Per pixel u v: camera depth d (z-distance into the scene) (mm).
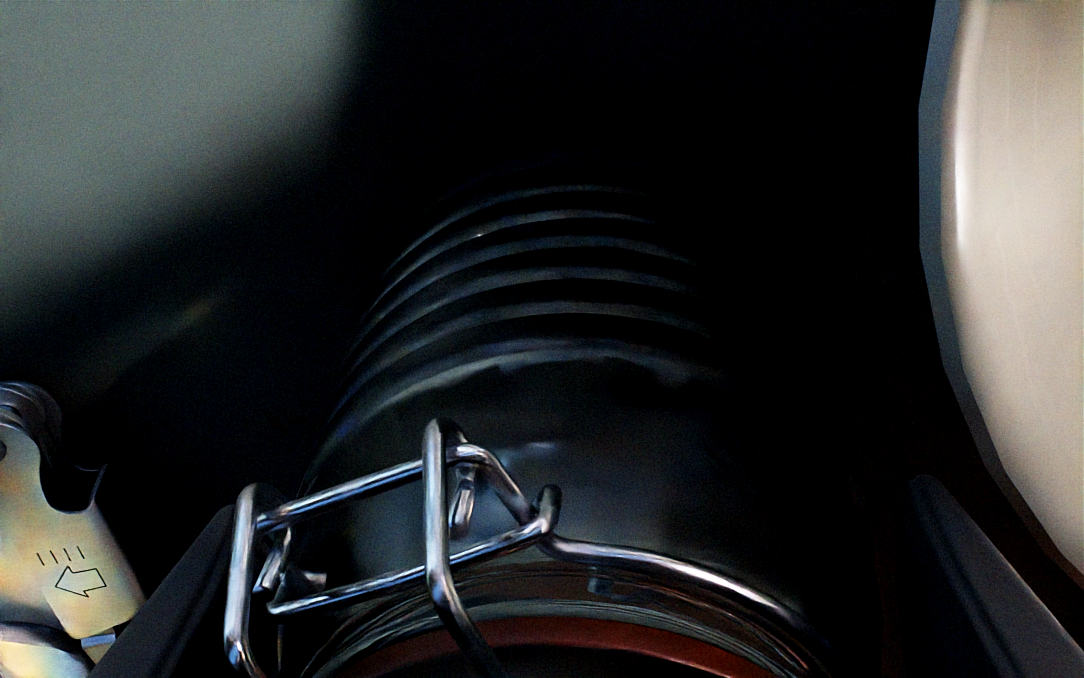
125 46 156
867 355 175
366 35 153
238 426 188
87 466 195
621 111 157
